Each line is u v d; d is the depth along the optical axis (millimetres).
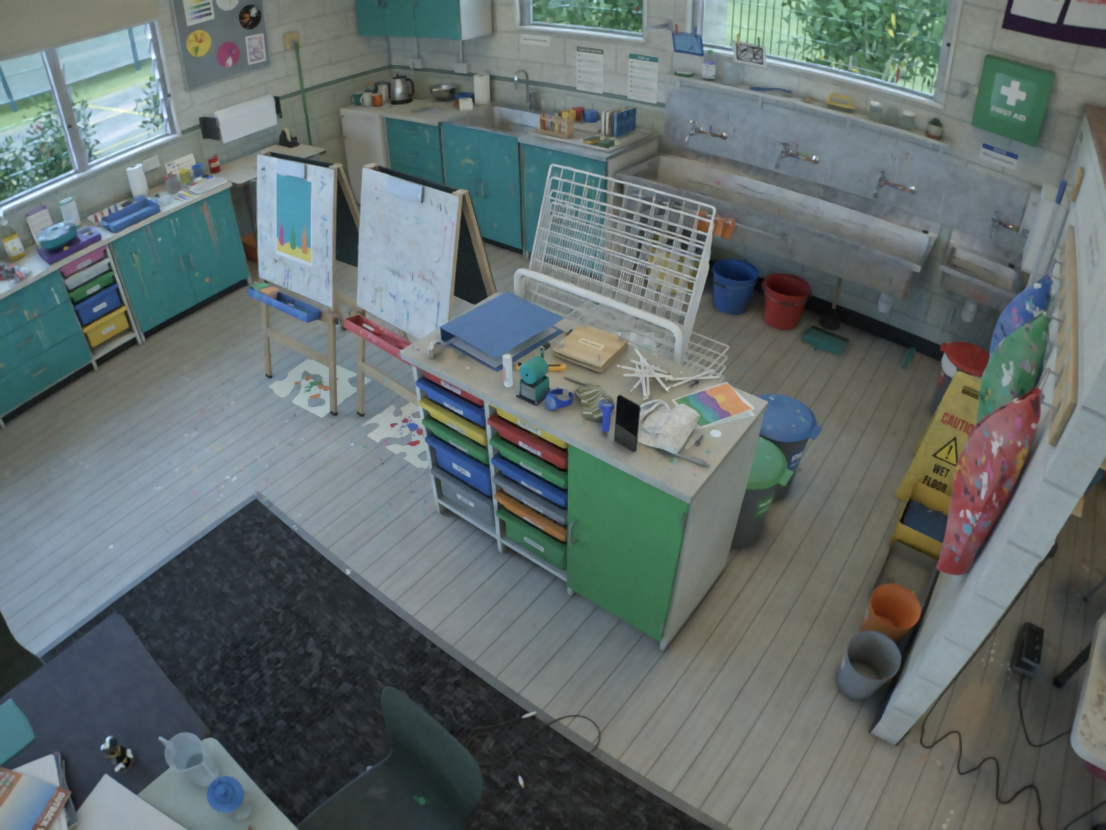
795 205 3698
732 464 1987
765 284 3788
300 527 2728
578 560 2277
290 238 3038
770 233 3433
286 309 3053
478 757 1980
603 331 2290
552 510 2235
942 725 1954
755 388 3438
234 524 2735
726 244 4206
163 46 3607
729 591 2471
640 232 4363
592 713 2102
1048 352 1743
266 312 3368
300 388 3477
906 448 3060
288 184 2925
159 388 3500
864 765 1882
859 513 2750
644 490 1878
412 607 2434
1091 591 2236
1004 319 2054
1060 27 2336
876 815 1740
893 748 1915
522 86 4522
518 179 4212
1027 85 2448
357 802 1507
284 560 2593
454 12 4095
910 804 1751
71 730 1334
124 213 3625
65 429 3224
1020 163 2780
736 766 1929
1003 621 2254
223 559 2585
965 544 1604
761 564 2564
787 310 3762
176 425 3248
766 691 2135
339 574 2547
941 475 2657
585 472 2004
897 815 1729
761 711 2077
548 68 4310
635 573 2109
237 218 4673
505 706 2125
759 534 2684
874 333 3838
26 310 3121
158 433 3199
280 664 2222
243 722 2031
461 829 1439
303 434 3191
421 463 3034
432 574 2555
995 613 1449
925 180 3178
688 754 1973
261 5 4018
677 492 1766
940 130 2907
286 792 1848
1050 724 1886
